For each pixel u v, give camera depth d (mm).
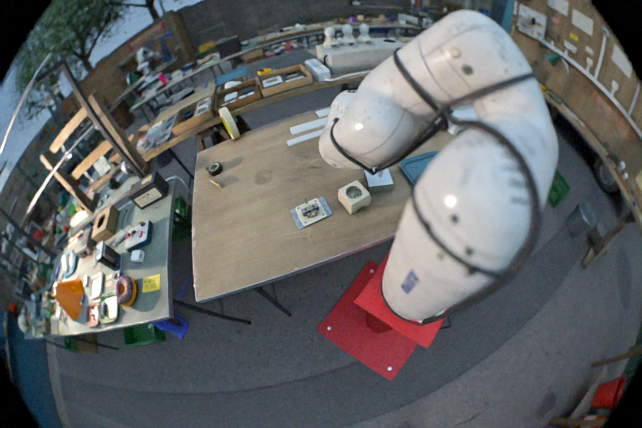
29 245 1583
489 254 89
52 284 574
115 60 2923
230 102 790
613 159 486
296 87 780
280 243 524
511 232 79
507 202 77
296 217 553
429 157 603
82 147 1611
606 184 1038
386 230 507
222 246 540
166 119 840
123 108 3009
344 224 529
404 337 1021
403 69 153
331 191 583
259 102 765
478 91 112
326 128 301
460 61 107
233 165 692
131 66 3387
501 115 104
